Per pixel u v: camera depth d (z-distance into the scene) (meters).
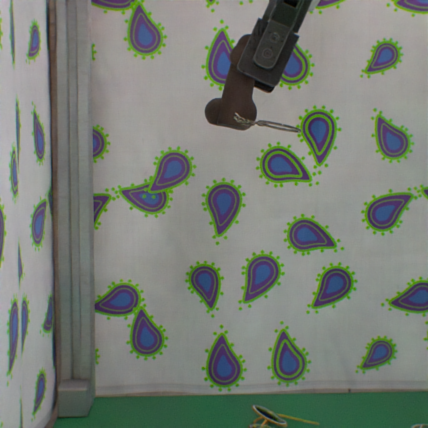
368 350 0.789
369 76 0.767
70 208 0.726
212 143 0.757
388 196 0.777
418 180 0.775
